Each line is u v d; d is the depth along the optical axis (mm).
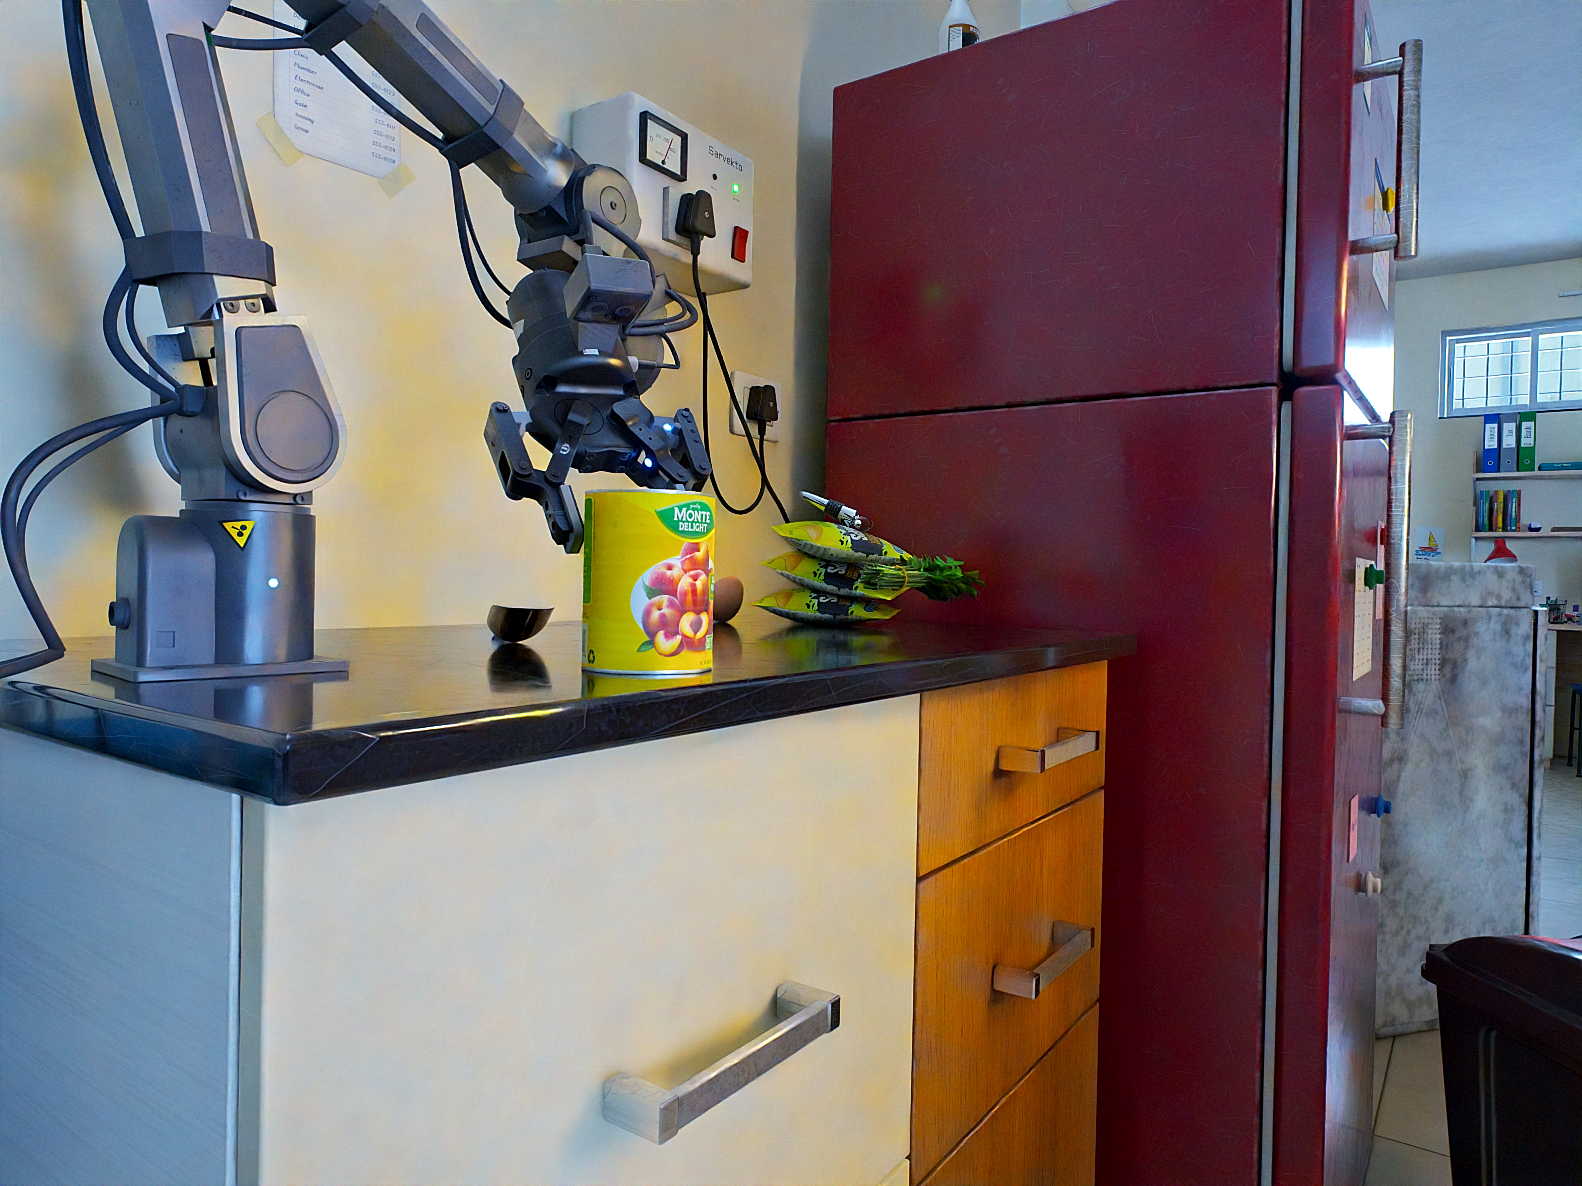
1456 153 4264
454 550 1010
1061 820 1021
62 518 733
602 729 449
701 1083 500
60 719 431
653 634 551
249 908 363
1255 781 1119
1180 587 1166
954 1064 827
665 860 530
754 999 598
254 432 496
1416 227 1068
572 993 478
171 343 531
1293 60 1111
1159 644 1179
